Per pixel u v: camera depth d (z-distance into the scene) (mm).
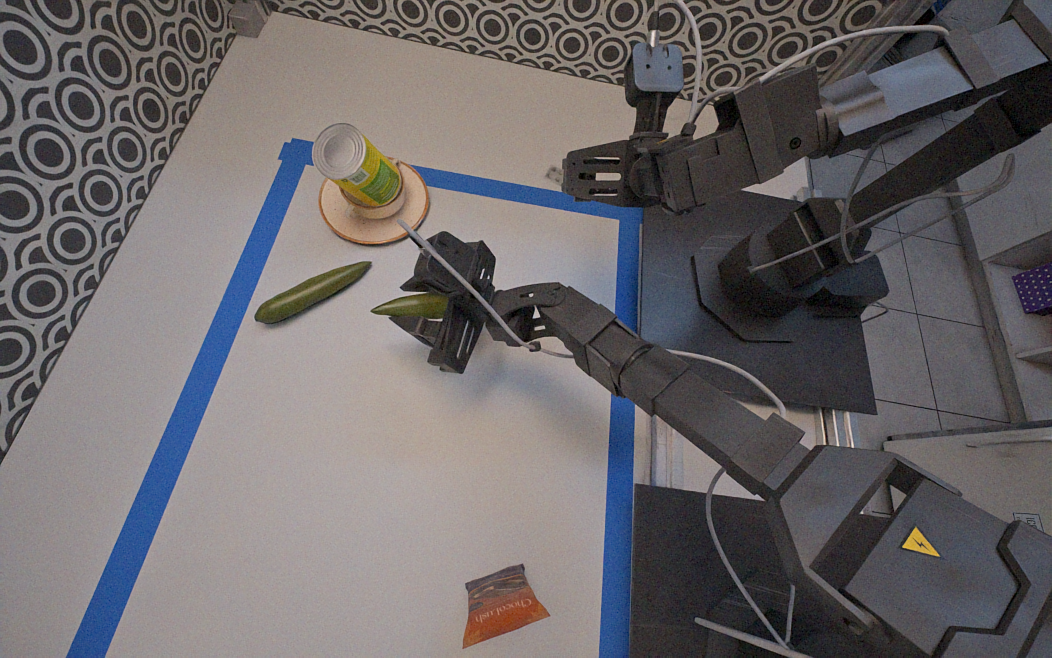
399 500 551
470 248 390
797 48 757
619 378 350
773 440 280
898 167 456
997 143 378
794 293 592
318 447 560
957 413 1613
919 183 440
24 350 513
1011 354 1631
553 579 543
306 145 719
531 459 591
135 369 563
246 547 511
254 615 489
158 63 630
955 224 1961
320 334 611
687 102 880
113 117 576
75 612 469
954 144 410
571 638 523
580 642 523
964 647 189
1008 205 1714
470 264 388
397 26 811
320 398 581
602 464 601
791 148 307
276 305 577
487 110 799
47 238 518
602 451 608
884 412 1573
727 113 332
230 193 669
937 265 1859
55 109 504
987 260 1772
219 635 479
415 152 744
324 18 814
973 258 1867
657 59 375
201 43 704
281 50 783
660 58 375
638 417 632
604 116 834
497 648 510
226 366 579
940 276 1839
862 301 663
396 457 568
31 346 520
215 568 500
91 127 549
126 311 586
